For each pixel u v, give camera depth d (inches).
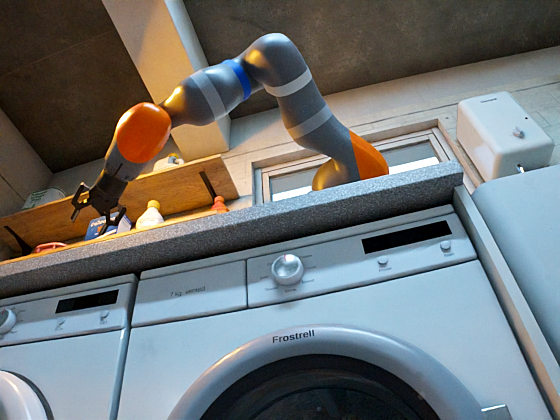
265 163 72.98
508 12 69.49
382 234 25.72
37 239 70.45
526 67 72.13
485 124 52.14
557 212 22.44
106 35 68.35
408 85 77.17
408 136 69.40
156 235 28.17
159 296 26.89
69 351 25.60
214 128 72.56
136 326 25.84
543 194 23.52
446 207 25.91
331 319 22.69
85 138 84.57
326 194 26.62
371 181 26.37
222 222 27.33
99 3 63.91
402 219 26.22
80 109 79.13
